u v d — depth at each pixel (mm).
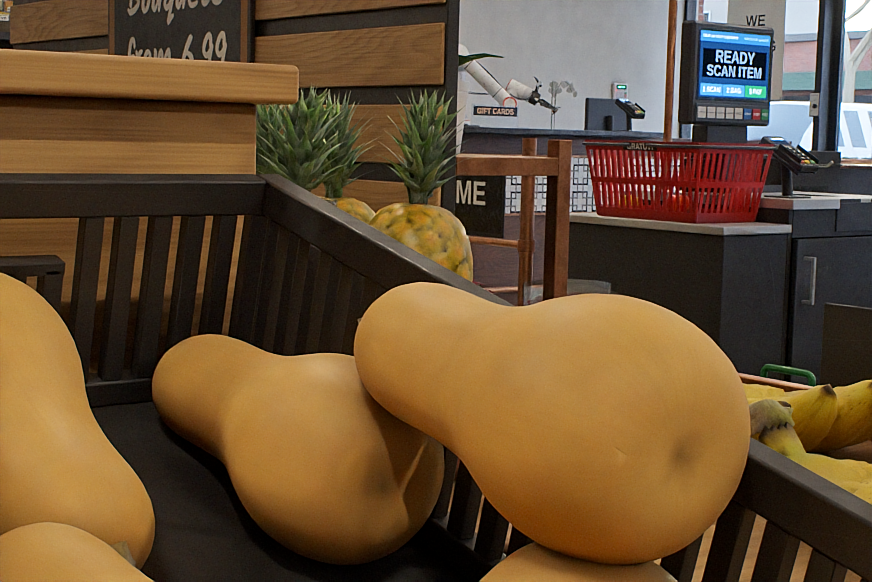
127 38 3056
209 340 813
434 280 738
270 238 869
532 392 527
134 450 805
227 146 924
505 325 570
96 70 843
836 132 10392
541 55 10534
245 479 695
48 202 788
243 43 2667
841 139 15144
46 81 826
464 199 5079
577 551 540
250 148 934
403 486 698
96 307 880
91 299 825
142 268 848
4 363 686
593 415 513
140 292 851
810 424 955
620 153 4553
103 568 548
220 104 918
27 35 3527
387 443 685
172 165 901
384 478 690
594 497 517
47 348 708
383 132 2342
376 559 712
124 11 3062
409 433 693
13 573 556
